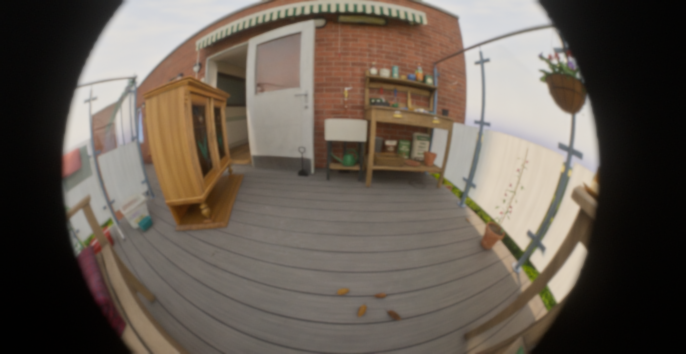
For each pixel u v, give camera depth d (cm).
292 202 134.4
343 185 168.4
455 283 49.8
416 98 172.1
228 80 315.9
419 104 174.6
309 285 61.6
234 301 45.5
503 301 22.8
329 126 156.6
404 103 176.9
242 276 60.4
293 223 107.4
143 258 38.4
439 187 157.6
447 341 22.4
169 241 64.4
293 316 45.0
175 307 26.6
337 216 116.8
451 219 102.1
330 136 160.4
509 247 571.0
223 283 53.0
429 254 74.0
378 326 39.8
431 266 65.4
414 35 135.3
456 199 131.0
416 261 71.2
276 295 54.2
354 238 94.1
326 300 54.1
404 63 155.6
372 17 123.8
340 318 45.2
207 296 42.3
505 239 634.5
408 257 75.0
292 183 171.4
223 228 93.0
